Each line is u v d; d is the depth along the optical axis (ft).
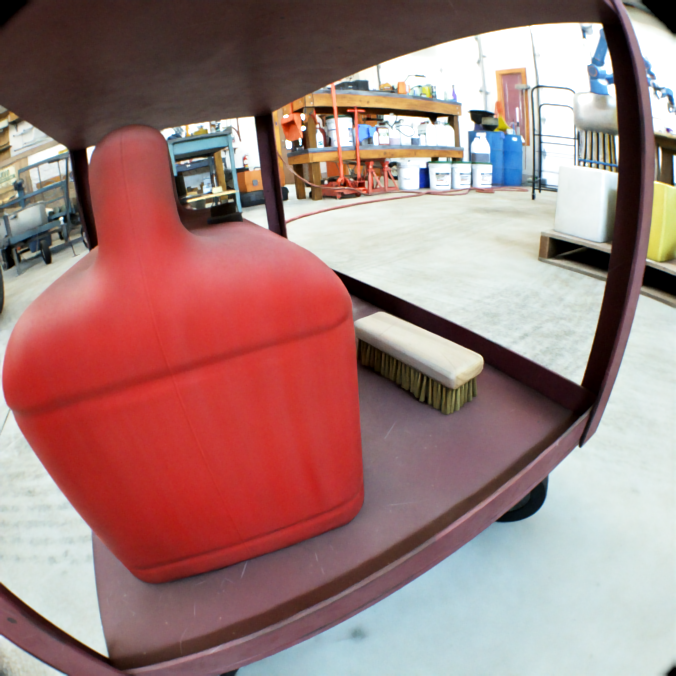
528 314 2.768
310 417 0.564
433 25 0.735
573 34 10.302
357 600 0.556
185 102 1.411
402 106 12.026
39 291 5.752
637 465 1.267
